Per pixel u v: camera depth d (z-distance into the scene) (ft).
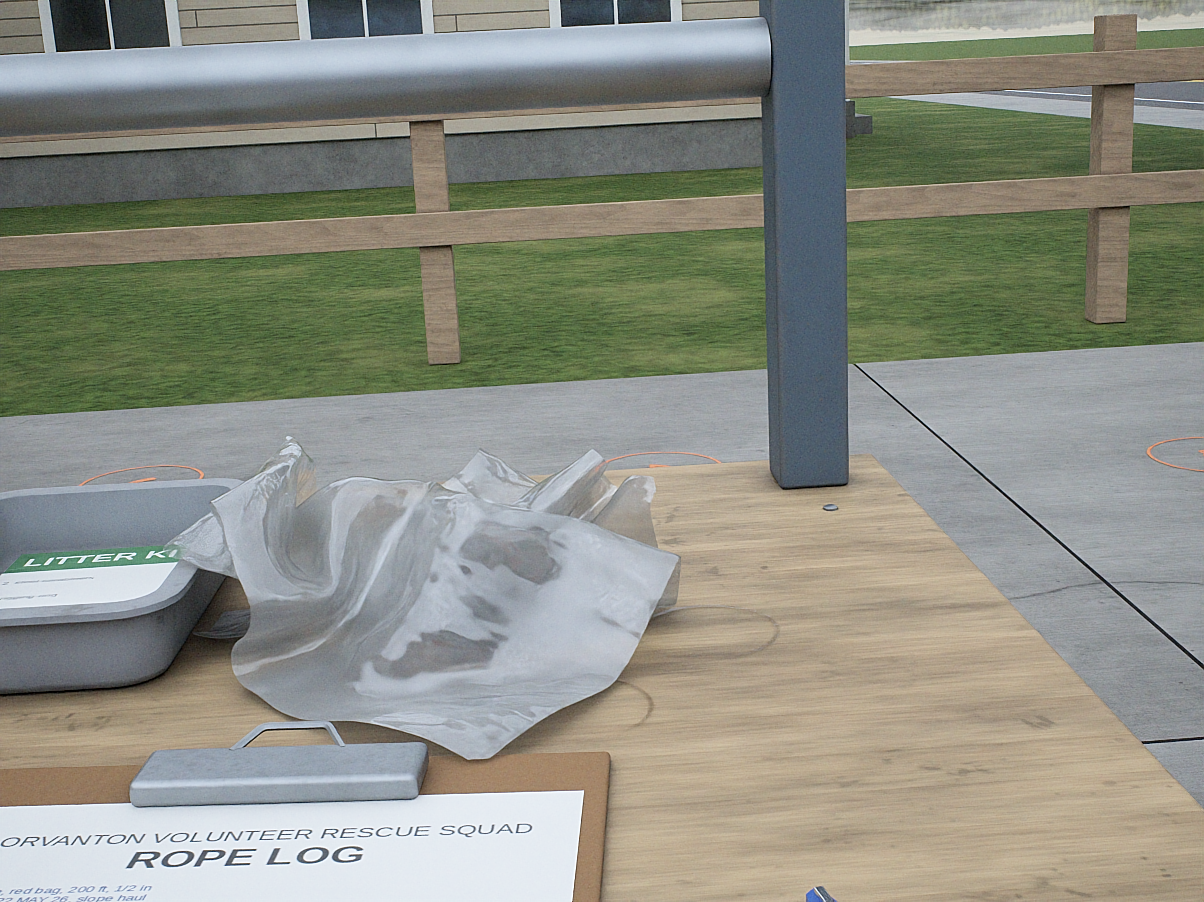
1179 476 12.434
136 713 1.972
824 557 2.434
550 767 1.736
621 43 2.593
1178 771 7.532
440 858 1.547
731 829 1.604
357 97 2.583
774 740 1.804
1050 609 9.722
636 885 1.505
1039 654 2.013
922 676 1.963
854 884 1.488
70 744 1.890
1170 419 14.240
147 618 2.028
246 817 1.652
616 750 1.799
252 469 14.116
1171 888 1.453
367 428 15.480
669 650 2.090
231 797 1.675
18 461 14.855
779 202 2.673
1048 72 18.052
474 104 2.618
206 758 1.728
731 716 1.874
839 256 2.705
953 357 17.460
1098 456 13.133
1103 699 8.381
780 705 1.898
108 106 2.554
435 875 1.515
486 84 2.588
